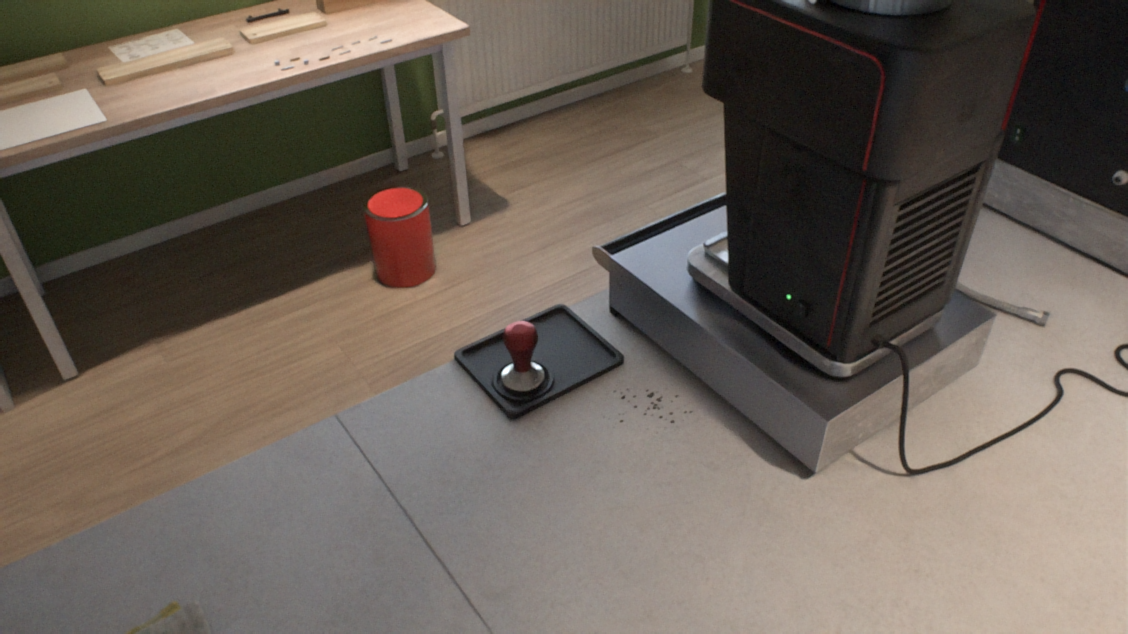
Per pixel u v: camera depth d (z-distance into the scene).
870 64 0.832
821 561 0.983
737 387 1.123
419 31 2.666
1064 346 1.249
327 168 3.354
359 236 3.106
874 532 1.011
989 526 1.014
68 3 2.574
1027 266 1.396
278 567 0.991
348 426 1.157
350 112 3.291
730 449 1.113
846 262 0.959
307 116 3.198
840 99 0.877
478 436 1.139
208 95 2.355
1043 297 1.335
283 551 1.007
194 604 0.942
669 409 1.170
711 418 1.155
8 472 2.292
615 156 3.505
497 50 3.413
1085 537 0.999
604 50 3.718
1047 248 1.433
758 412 1.106
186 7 2.770
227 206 3.181
